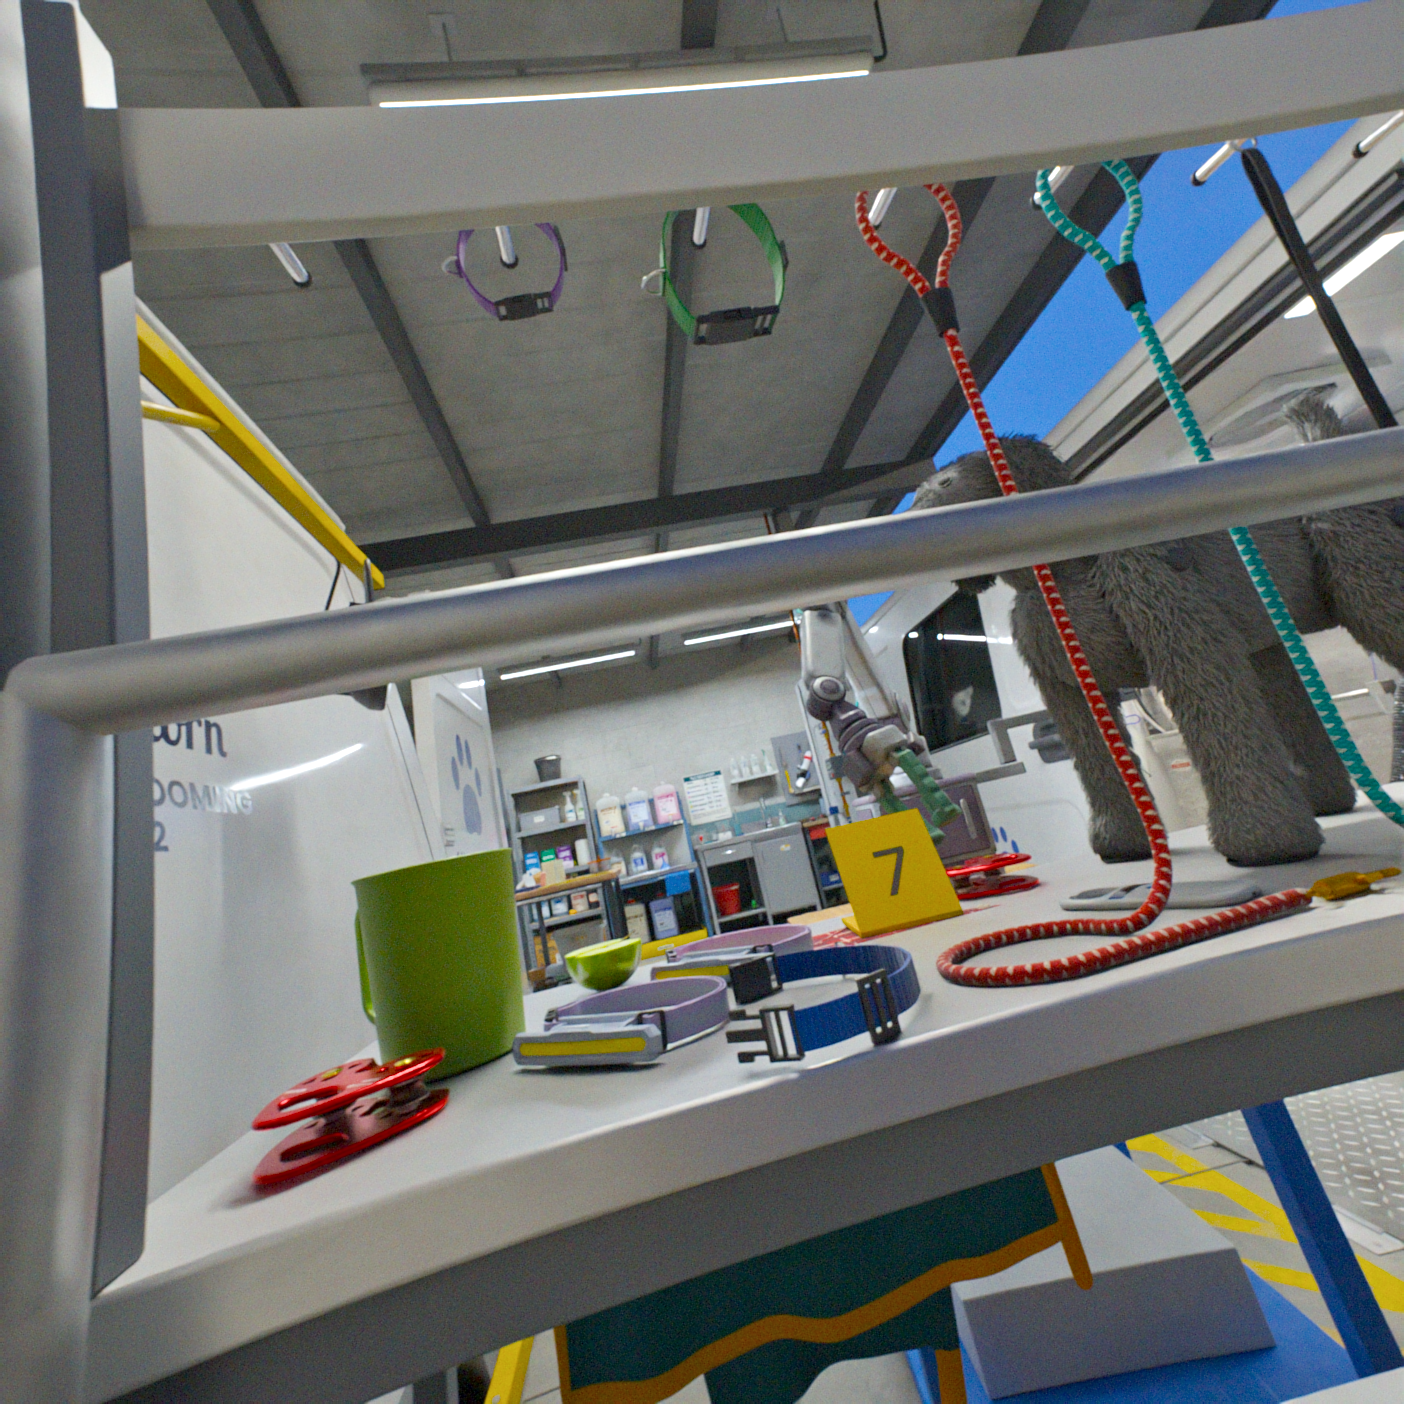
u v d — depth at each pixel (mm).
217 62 1675
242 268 2143
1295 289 1557
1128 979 367
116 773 349
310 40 1660
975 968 412
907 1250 747
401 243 2167
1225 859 626
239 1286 299
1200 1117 363
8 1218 255
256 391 2617
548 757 6718
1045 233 2742
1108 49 596
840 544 352
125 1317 294
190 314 2259
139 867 352
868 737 820
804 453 3968
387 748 1633
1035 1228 768
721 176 526
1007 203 2555
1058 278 2834
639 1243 326
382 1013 495
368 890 509
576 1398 699
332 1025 1046
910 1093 340
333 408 2794
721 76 1673
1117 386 1965
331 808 1216
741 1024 445
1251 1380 890
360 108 511
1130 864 703
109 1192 308
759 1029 356
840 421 3725
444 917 502
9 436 387
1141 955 397
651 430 3418
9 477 381
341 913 1144
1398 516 652
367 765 1465
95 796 306
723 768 7235
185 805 819
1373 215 1397
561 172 513
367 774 1448
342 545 988
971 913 635
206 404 683
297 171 491
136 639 381
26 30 461
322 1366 306
